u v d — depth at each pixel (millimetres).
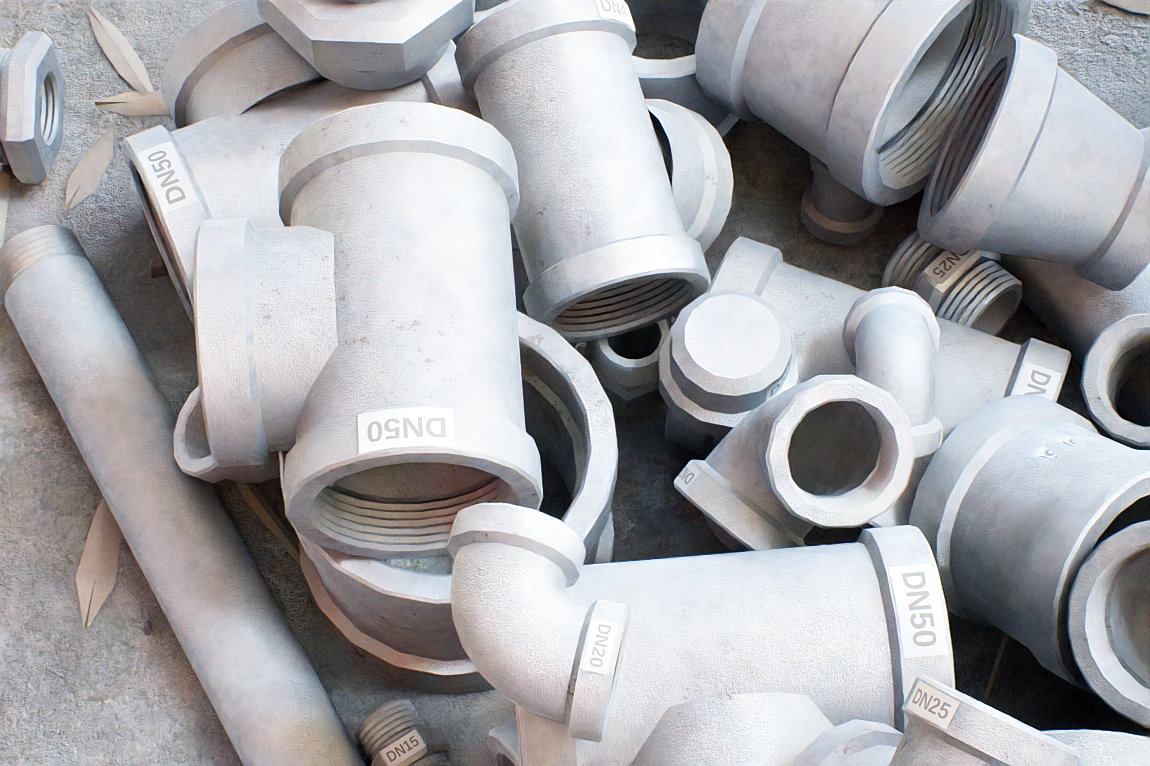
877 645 616
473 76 753
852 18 740
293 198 696
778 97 765
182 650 763
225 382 651
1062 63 876
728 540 764
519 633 579
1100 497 662
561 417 736
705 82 785
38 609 770
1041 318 806
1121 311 780
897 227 841
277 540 782
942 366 736
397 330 650
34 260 796
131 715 753
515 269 777
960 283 785
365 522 686
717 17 763
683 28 874
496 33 740
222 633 732
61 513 786
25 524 784
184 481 758
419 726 729
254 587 744
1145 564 675
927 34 728
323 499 676
